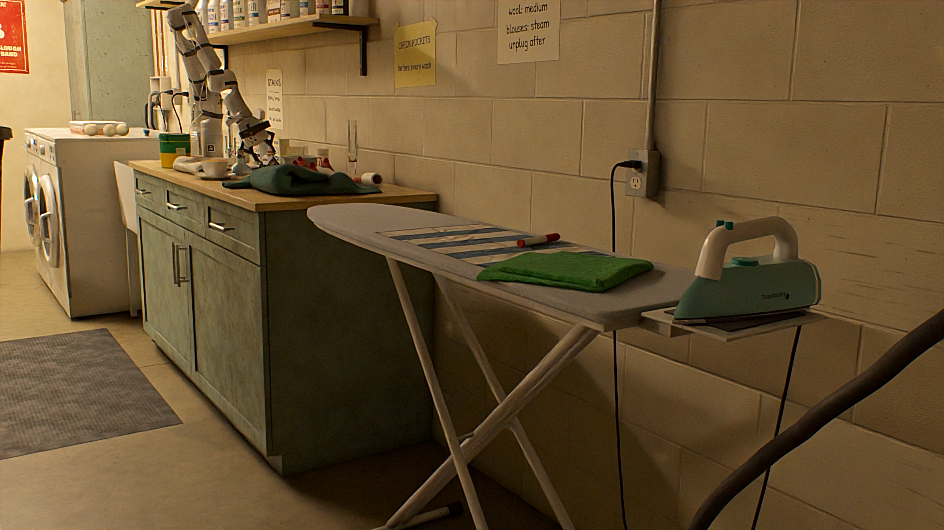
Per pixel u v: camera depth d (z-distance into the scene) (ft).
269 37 12.314
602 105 6.708
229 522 7.657
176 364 12.024
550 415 7.691
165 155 11.315
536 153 7.487
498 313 8.243
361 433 9.034
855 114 4.910
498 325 8.264
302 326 8.399
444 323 9.144
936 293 4.614
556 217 7.337
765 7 5.351
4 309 14.991
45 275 16.817
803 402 5.400
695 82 5.889
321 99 11.320
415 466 8.902
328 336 8.590
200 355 10.317
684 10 5.909
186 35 16.476
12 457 8.928
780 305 4.047
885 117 4.759
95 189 14.166
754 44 5.448
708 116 5.822
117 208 14.424
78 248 14.178
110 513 7.779
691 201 6.026
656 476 6.603
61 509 7.836
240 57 13.919
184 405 10.523
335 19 9.389
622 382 6.828
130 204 13.332
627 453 6.861
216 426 9.874
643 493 6.747
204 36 10.492
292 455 8.611
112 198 14.348
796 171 5.278
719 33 5.674
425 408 9.471
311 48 11.434
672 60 6.047
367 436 9.102
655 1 6.037
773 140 5.398
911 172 4.665
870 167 4.864
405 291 6.558
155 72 18.852
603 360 6.999
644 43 6.260
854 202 4.969
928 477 4.753
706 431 6.119
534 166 7.529
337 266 8.505
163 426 9.829
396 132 9.637
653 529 6.690
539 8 7.247
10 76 19.717
